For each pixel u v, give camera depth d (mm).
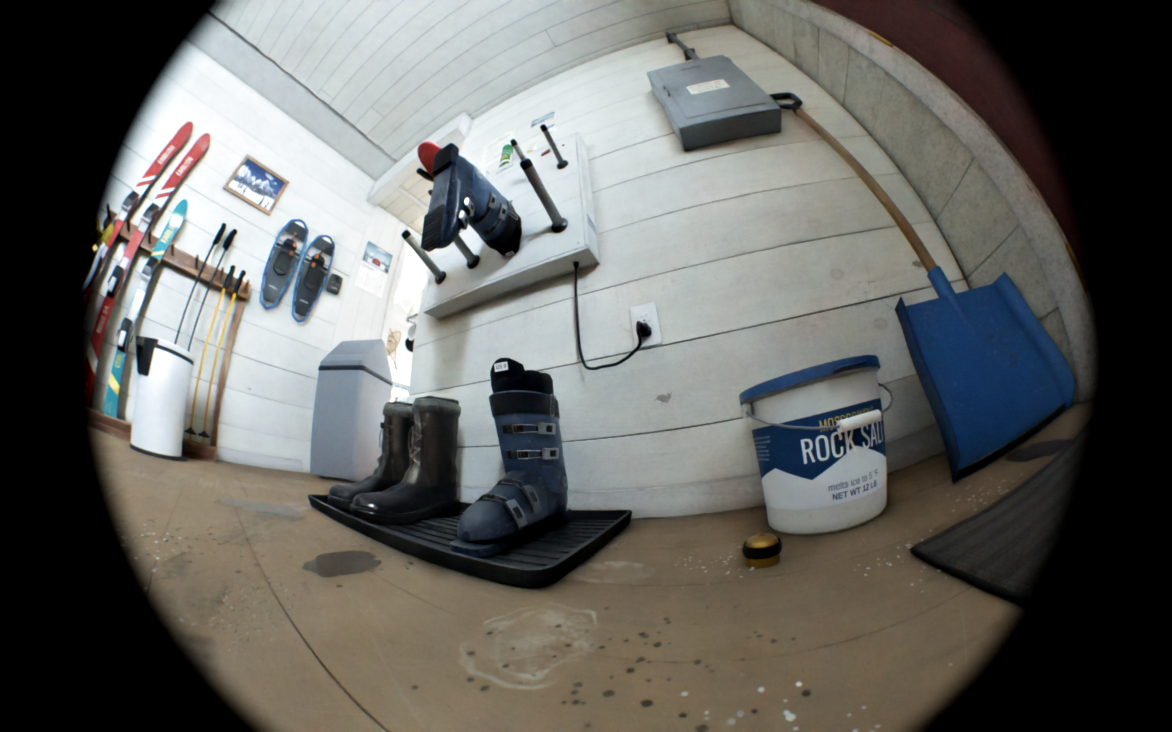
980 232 303
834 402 312
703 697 89
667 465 642
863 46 374
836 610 126
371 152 1743
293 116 1145
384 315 2056
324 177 1532
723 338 673
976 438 210
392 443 724
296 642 81
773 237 684
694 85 835
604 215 924
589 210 888
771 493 373
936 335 333
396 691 80
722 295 703
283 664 54
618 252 859
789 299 631
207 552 109
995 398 208
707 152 845
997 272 276
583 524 585
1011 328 223
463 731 64
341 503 510
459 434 902
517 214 886
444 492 664
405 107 1486
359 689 69
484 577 293
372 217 1995
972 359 269
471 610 213
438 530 496
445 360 1026
